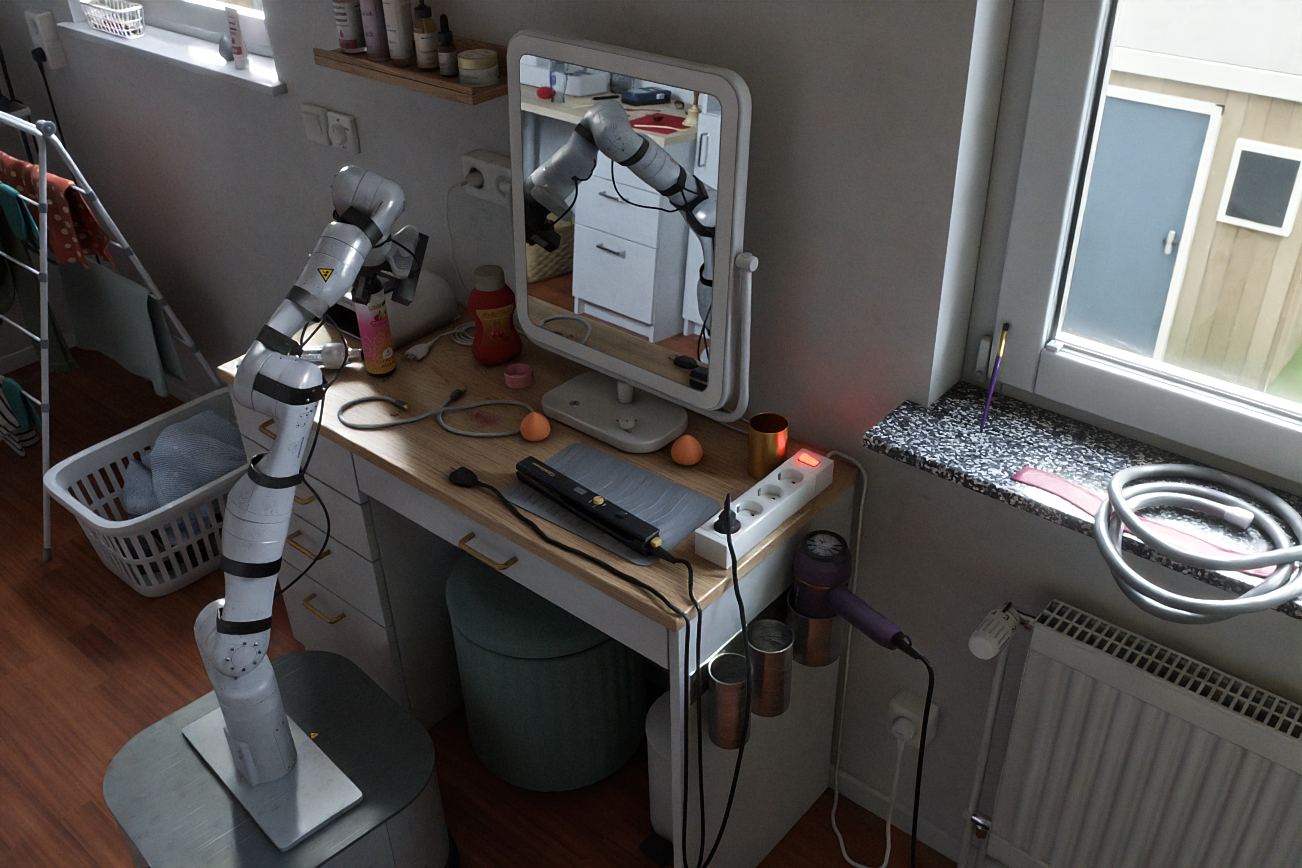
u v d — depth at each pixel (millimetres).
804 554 1687
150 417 3457
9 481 3189
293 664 2137
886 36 1487
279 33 2368
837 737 2178
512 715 2100
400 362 2140
